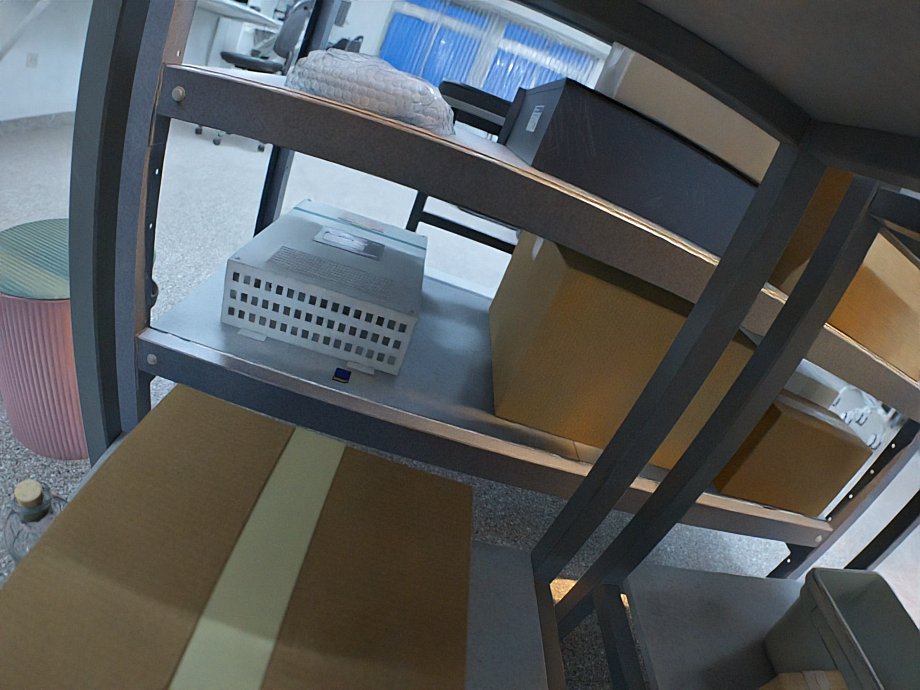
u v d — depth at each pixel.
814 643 0.485
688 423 0.752
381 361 0.725
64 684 0.160
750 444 0.755
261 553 0.288
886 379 0.633
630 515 1.119
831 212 0.651
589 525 0.567
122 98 0.327
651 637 0.548
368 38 6.577
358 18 6.399
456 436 0.671
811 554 0.869
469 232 1.242
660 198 0.619
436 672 0.262
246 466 0.345
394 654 0.264
